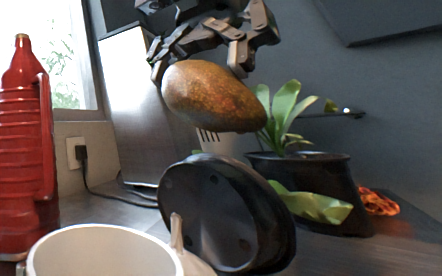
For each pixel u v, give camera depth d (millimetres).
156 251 121
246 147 702
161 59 291
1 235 289
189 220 223
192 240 216
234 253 192
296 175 320
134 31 681
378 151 815
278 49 1082
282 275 223
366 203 353
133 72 649
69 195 554
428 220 318
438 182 722
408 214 340
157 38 336
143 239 130
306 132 953
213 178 222
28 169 321
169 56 775
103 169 692
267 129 381
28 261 110
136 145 590
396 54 838
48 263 129
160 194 252
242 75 197
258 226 187
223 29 236
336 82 926
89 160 660
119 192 553
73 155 608
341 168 305
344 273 221
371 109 848
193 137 650
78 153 603
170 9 1538
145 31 685
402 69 821
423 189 737
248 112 179
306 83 987
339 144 883
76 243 142
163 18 1559
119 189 581
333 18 922
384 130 817
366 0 870
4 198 306
